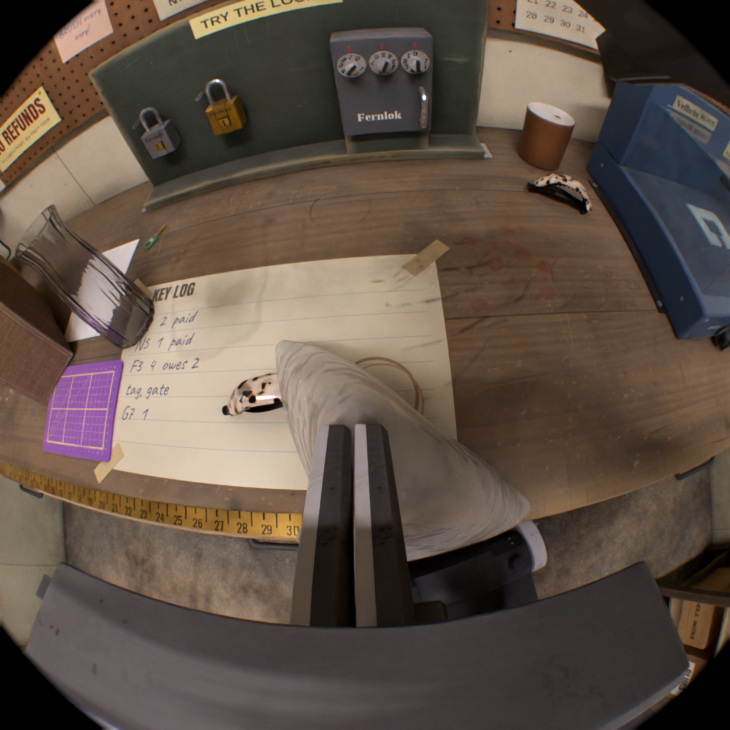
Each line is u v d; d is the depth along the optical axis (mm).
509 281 351
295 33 276
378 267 369
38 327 294
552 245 369
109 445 307
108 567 1020
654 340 309
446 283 355
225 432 309
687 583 654
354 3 239
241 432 308
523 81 390
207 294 377
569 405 293
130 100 300
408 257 372
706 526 857
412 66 278
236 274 384
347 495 67
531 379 307
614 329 319
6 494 756
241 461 297
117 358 356
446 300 347
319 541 54
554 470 271
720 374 279
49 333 321
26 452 312
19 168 325
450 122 429
